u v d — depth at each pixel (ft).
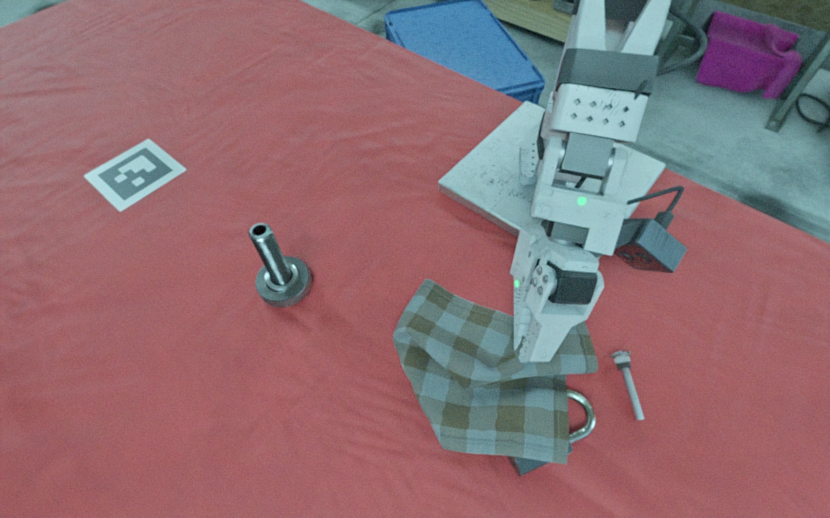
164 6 2.494
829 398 1.228
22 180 1.741
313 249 1.536
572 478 1.124
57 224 1.613
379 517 1.081
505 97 1.996
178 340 1.350
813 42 6.423
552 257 1.032
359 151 1.810
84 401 1.249
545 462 1.092
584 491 1.107
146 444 1.183
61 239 1.574
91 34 2.338
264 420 1.214
